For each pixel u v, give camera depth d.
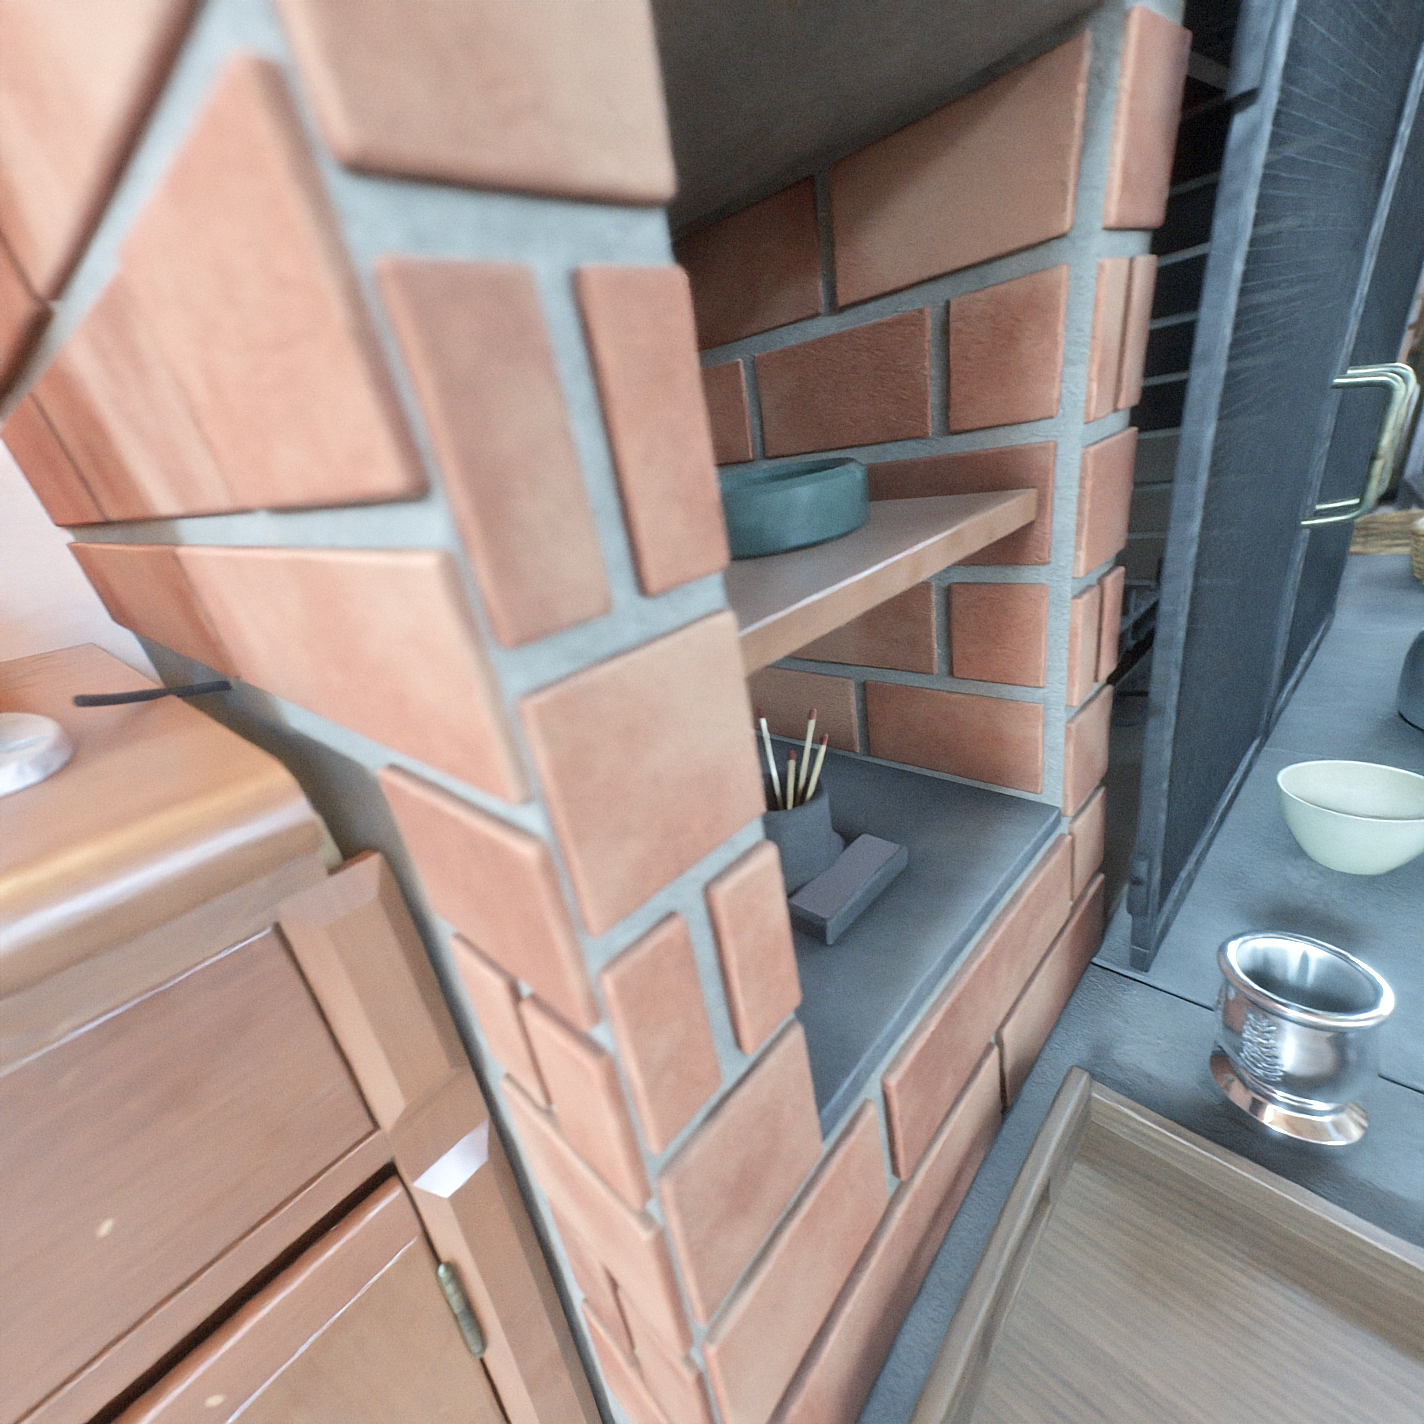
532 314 0.142
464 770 0.177
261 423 0.169
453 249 0.136
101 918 0.211
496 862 0.188
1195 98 0.958
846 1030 0.338
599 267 0.152
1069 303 0.365
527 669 0.161
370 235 0.126
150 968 0.242
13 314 0.300
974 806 0.492
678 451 0.175
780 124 0.364
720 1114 0.240
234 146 0.123
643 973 0.198
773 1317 0.283
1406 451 3.009
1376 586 1.208
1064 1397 0.348
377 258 0.125
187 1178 0.263
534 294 0.142
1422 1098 0.456
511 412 0.142
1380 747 0.790
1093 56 0.330
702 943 0.224
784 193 0.440
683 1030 0.215
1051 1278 0.386
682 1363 0.264
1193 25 0.593
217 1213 0.272
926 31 0.307
